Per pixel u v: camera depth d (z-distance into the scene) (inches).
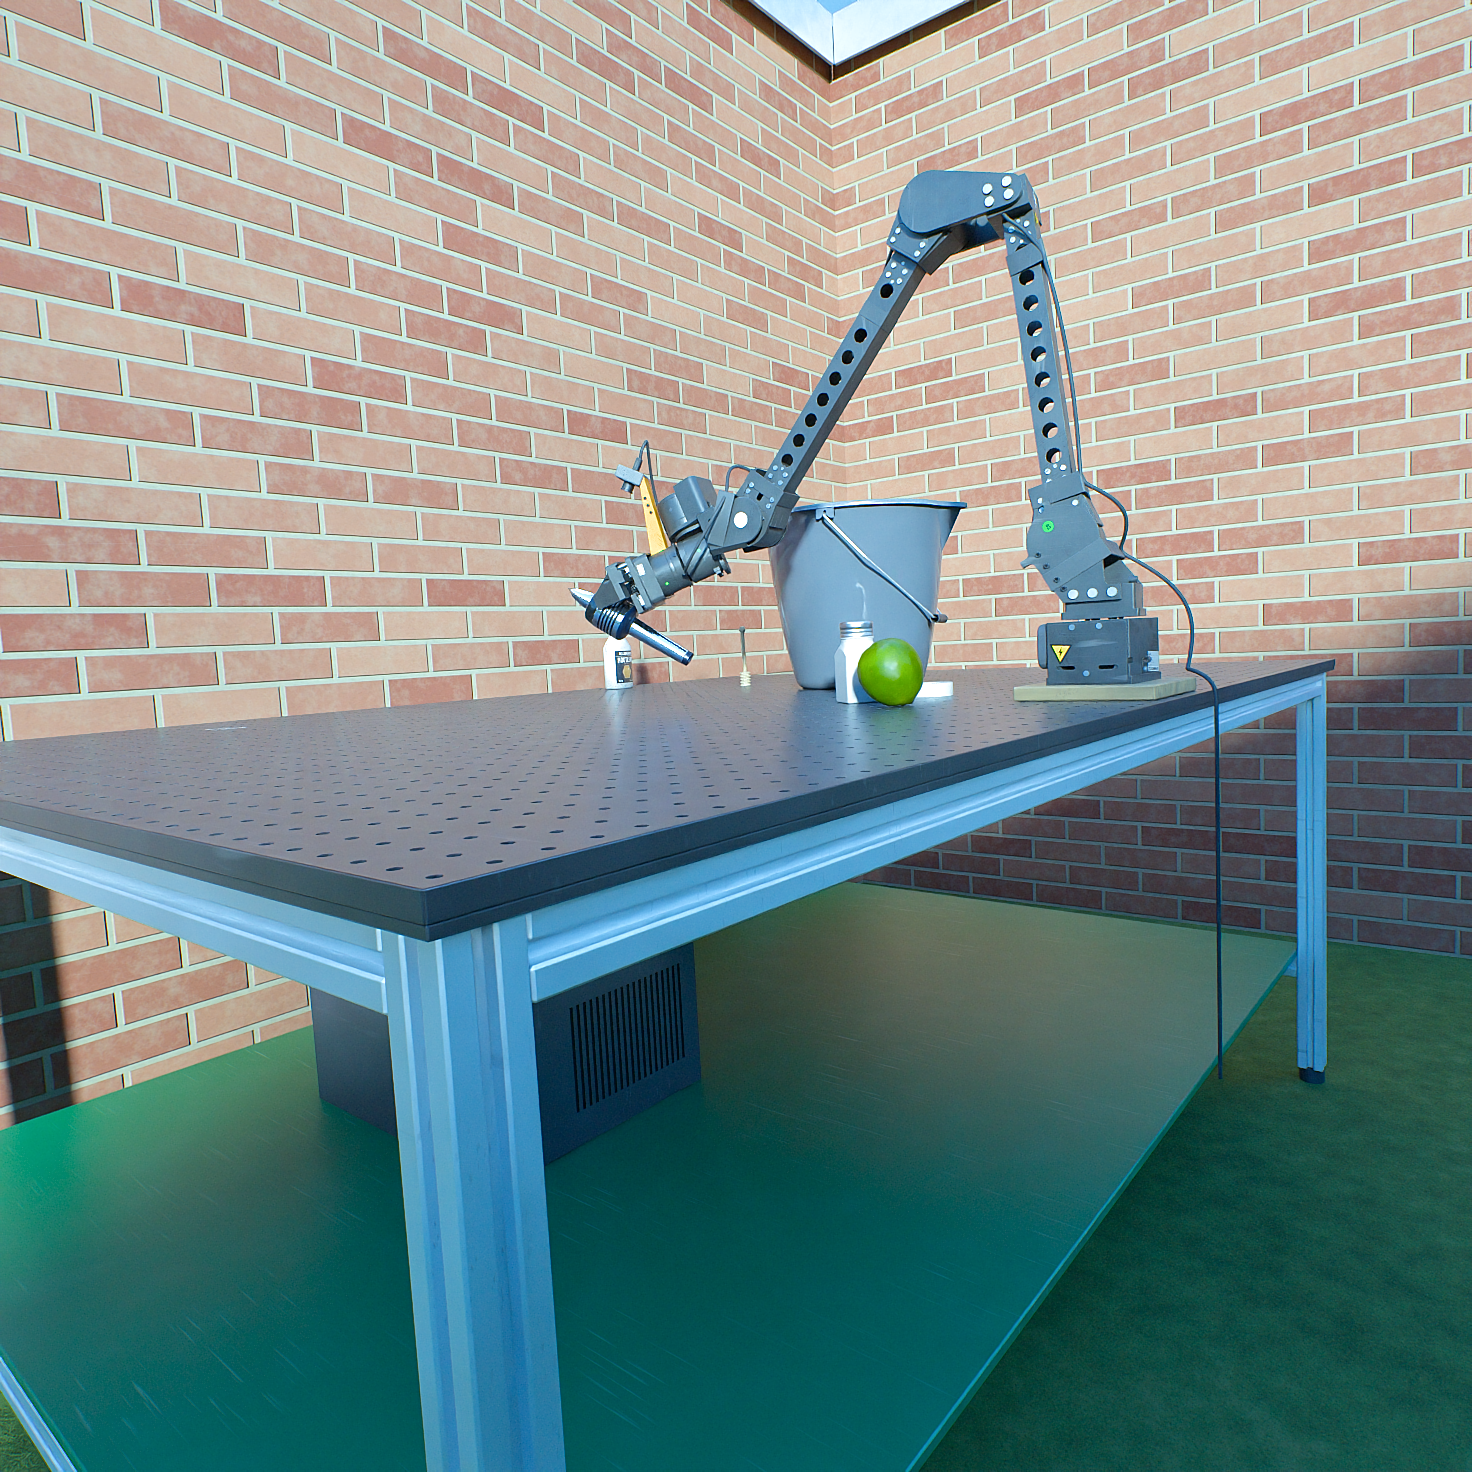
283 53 66.97
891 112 115.12
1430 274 85.48
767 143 110.05
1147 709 35.03
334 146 69.93
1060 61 102.80
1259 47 91.66
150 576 60.84
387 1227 39.23
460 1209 13.65
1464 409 84.97
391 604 73.92
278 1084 53.34
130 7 59.58
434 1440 14.71
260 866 15.57
